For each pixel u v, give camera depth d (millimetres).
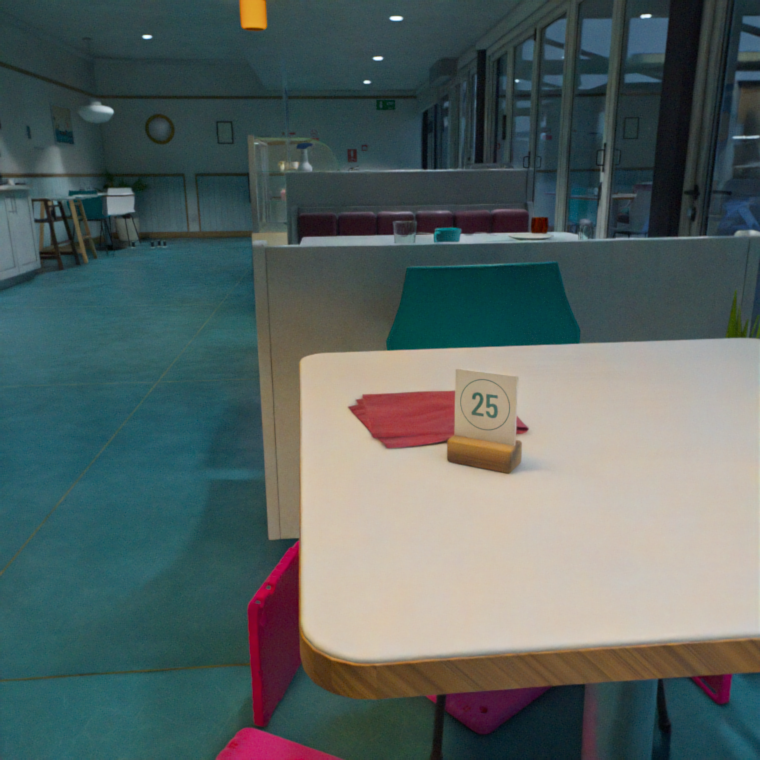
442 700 1273
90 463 2643
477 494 591
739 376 918
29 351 4342
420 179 3703
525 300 1575
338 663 399
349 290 1728
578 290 1766
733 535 522
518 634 413
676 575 471
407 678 399
